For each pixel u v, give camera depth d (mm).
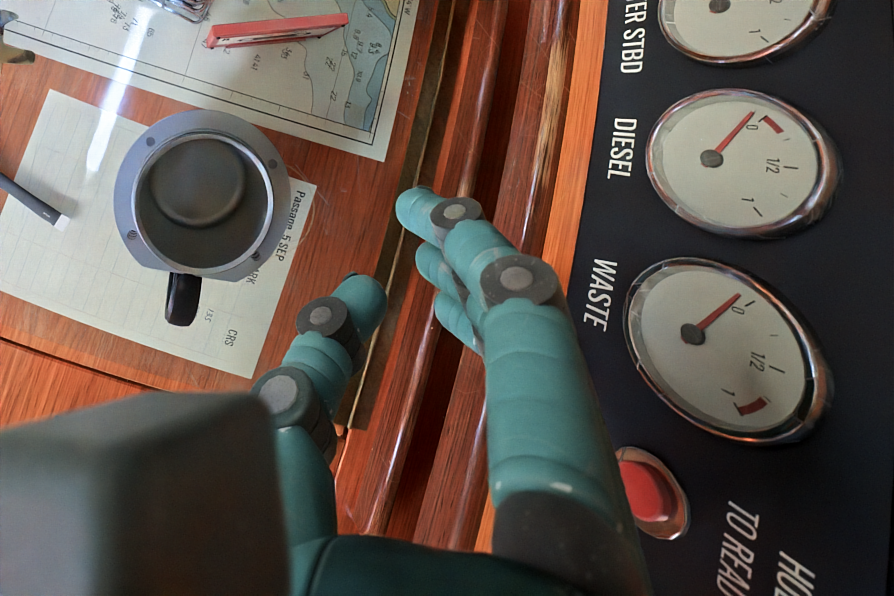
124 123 355
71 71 360
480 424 167
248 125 272
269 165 285
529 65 214
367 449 318
